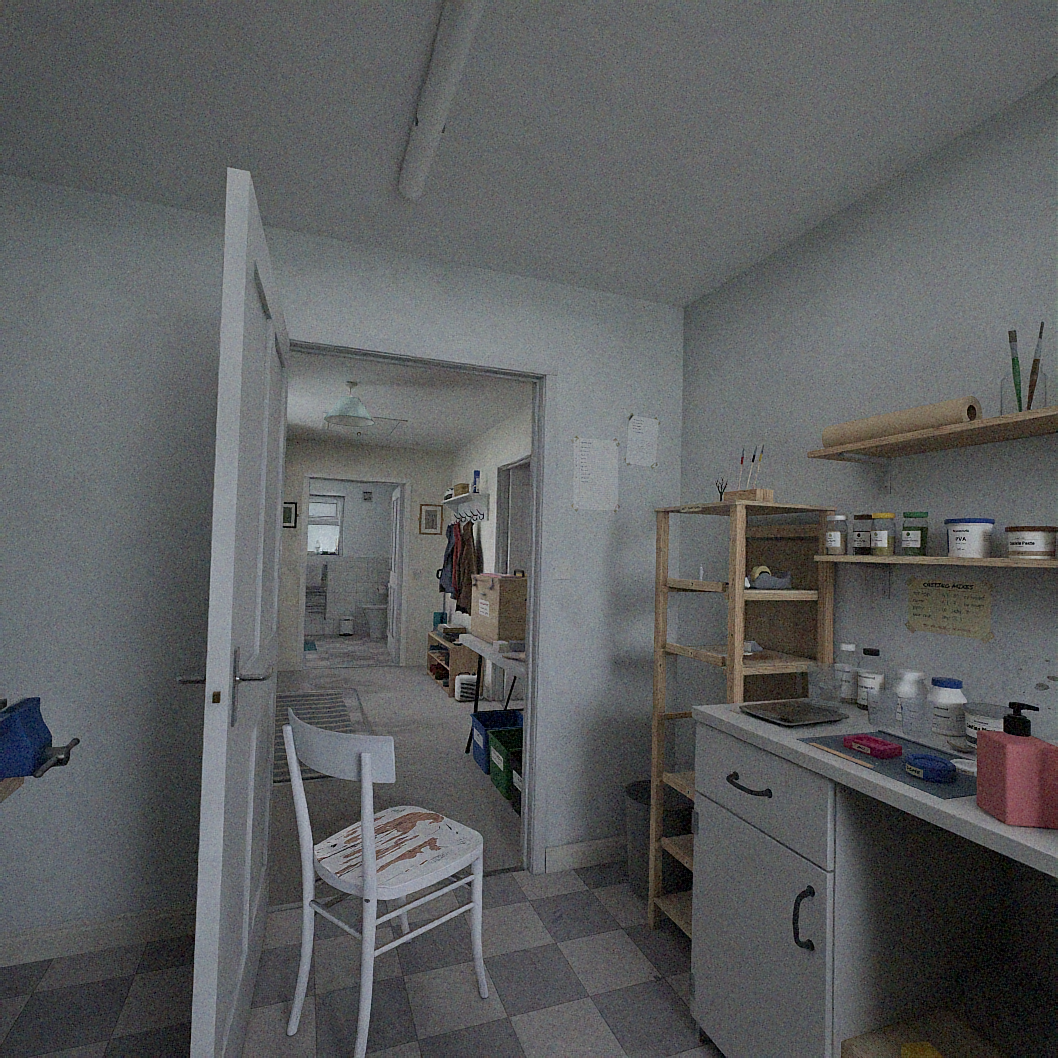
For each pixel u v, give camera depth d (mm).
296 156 1718
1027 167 1411
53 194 1882
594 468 2520
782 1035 1299
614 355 2564
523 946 1954
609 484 2544
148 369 1964
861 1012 1228
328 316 2162
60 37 1333
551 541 2434
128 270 1949
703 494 2512
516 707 4952
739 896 1438
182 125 1604
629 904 2205
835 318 1912
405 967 1841
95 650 1901
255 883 1786
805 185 1787
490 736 3339
